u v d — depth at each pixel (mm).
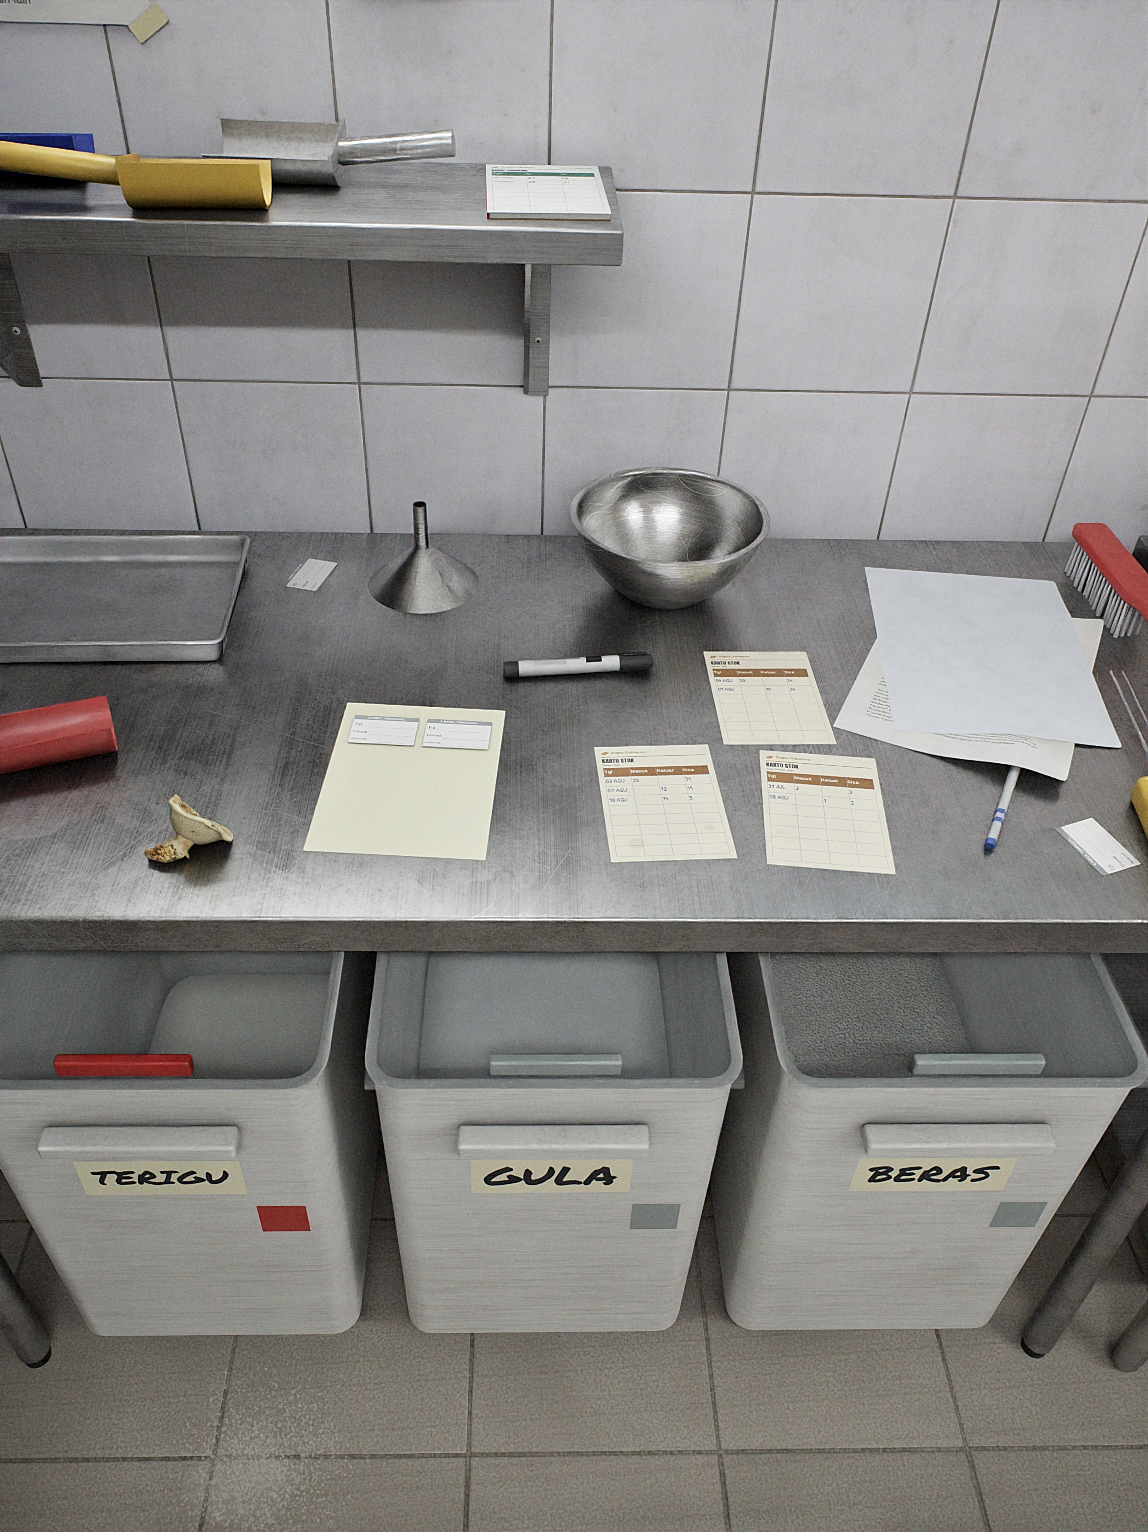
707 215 1187
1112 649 1243
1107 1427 1469
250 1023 1688
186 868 968
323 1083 1127
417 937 947
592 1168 1192
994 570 1357
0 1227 1625
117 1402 1460
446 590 1270
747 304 1245
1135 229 1205
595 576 1324
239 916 931
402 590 1265
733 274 1225
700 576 1193
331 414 1313
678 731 1120
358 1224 1407
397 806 1030
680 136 1141
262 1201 1221
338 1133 1226
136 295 1226
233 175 975
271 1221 1245
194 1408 1457
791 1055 1516
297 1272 1322
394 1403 1468
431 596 1263
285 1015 1701
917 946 967
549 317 1245
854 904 958
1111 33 1093
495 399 1306
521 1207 1240
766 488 1383
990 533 1427
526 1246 1295
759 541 1209
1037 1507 1400
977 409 1325
